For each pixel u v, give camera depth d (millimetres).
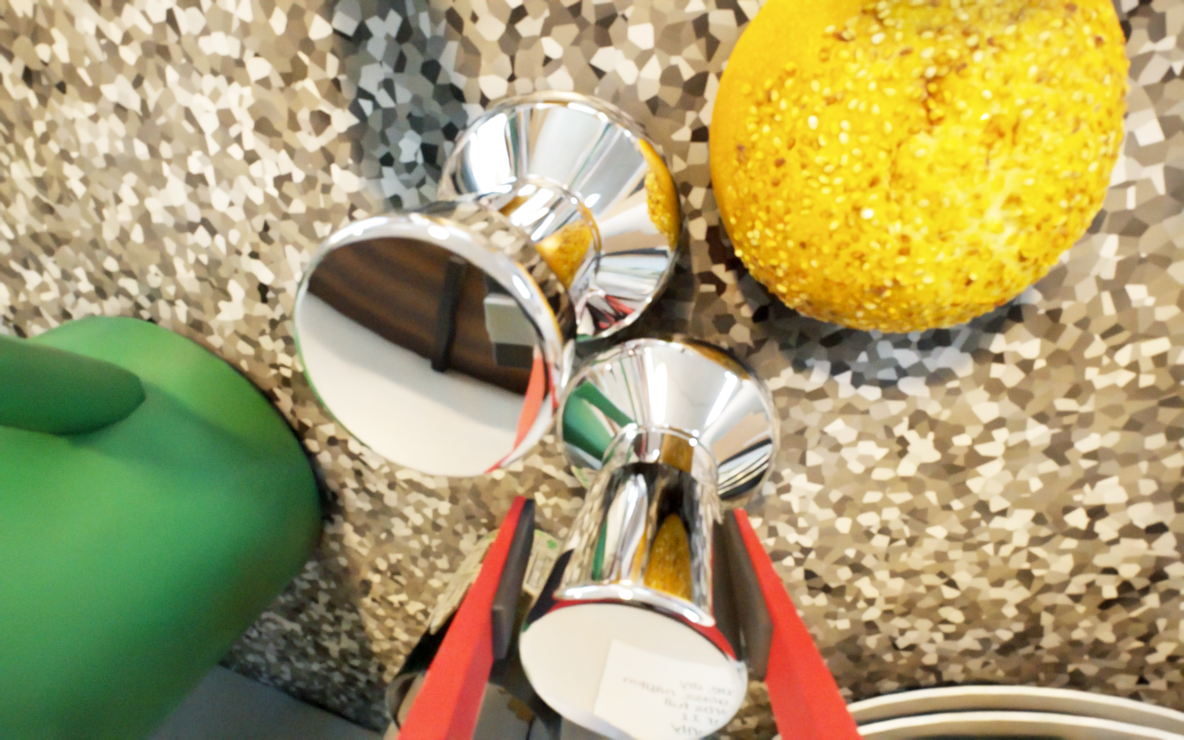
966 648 181
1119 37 91
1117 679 174
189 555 157
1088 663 173
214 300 182
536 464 184
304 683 274
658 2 121
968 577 169
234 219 167
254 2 139
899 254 100
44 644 125
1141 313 128
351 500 210
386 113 144
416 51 136
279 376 191
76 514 138
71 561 133
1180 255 121
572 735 193
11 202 182
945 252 98
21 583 125
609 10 124
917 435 152
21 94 164
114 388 151
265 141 154
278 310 179
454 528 205
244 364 191
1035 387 140
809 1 96
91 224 179
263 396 192
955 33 86
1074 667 175
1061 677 178
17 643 121
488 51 133
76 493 140
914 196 95
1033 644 175
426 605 228
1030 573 164
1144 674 171
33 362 125
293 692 280
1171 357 131
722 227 139
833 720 65
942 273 101
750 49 104
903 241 99
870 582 177
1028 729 159
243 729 264
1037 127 88
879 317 113
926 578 172
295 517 195
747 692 211
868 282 106
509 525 104
